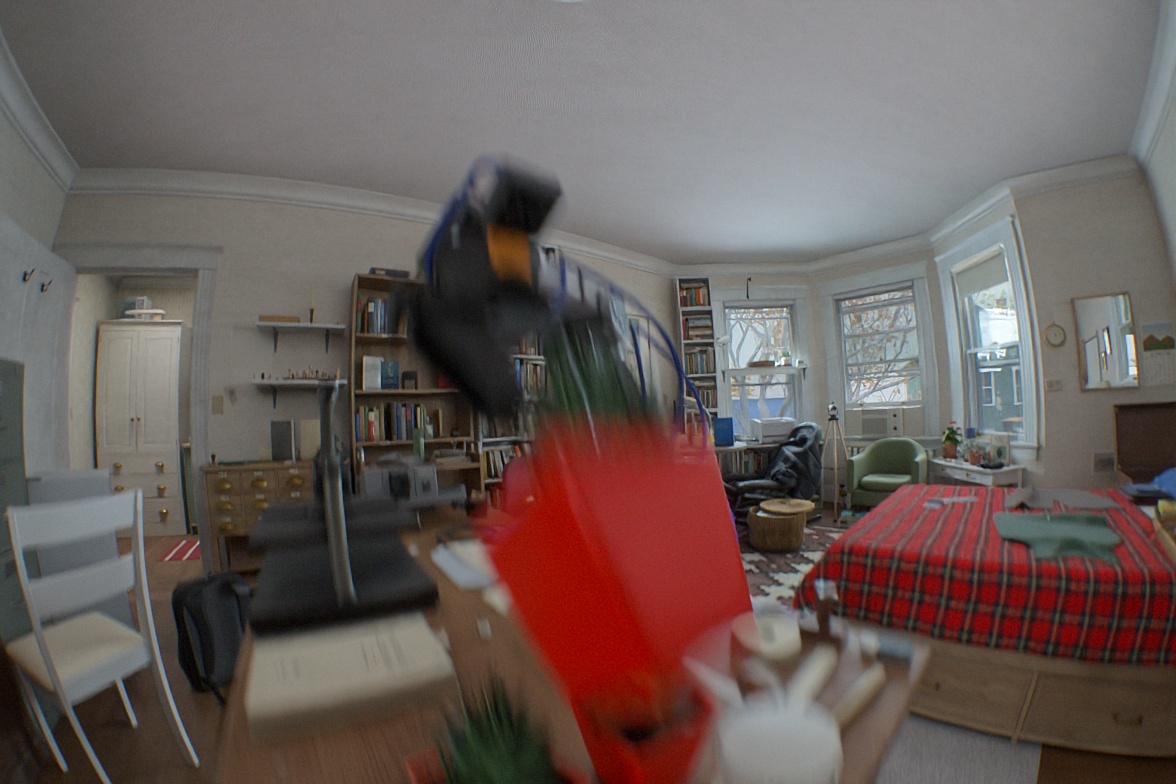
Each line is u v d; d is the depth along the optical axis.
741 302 4.399
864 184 2.503
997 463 2.232
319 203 2.365
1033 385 2.114
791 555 2.691
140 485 2.639
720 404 4.410
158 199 1.691
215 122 1.441
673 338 4.474
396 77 1.522
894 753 0.841
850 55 1.375
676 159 2.400
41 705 0.459
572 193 2.824
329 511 0.473
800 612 1.269
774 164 2.391
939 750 0.785
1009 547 0.951
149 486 2.698
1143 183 1.216
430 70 1.520
